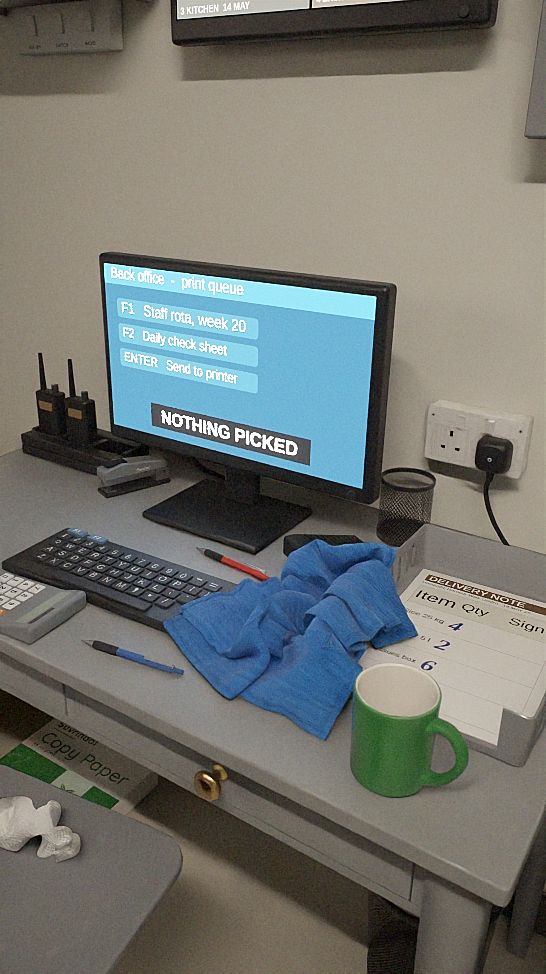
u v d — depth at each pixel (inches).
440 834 26.58
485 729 31.15
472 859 25.67
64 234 58.14
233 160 48.22
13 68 55.56
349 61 42.31
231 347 44.38
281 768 29.25
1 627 36.71
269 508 49.17
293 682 31.63
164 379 48.03
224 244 50.61
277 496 52.03
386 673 29.24
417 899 29.17
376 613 35.04
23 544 45.19
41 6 50.88
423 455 47.67
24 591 39.51
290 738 30.74
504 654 35.82
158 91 49.57
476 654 35.77
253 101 46.18
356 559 38.89
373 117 42.58
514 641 36.78
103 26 48.76
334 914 55.92
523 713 32.08
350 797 28.01
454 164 41.04
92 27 49.15
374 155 43.24
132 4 48.54
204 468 55.55
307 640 32.63
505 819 27.23
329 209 45.77
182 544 45.53
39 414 57.55
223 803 33.84
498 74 38.50
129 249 55.15
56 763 66.24
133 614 37.88
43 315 62.31
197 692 33.23
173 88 48.89
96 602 39.05
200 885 57.91
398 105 41.64
